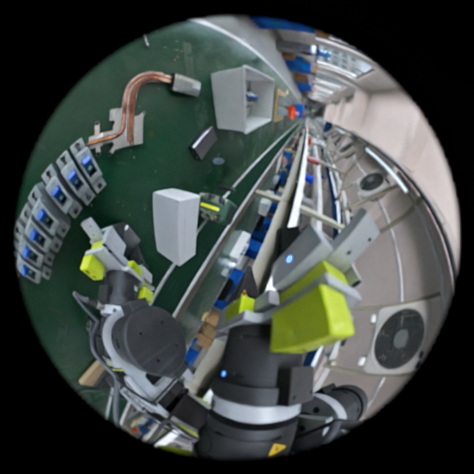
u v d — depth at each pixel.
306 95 5.921
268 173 1.194
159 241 0.276
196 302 0.724
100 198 0.119
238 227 0.976
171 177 0.253
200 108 0.200
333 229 1.540
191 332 0.850
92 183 0.070
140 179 0.181
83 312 0.094
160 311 0.087
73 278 0.083
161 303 0.379
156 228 0.261
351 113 2.065
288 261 0.072
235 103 0.204
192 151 0.259
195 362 6.258
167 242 0.261
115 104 0.050
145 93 0.077
